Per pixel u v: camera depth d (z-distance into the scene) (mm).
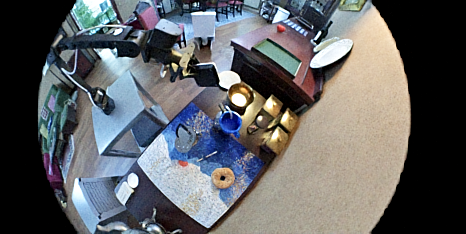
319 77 409
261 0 2522
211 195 353
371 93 94
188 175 372
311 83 424
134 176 331
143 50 200
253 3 2688
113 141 422
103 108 380
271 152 396
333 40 422
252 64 507
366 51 107
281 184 266
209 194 354
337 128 190
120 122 448
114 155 485
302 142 324
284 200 202
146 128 897
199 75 326
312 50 568
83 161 735
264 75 507
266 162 417
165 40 195
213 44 1744
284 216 156
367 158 66
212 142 427
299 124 433
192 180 367
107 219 268
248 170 400
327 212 80
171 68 264
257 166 408
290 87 441
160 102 1266
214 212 327
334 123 211
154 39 183
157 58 242
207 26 1151
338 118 202
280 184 270
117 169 887
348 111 170
